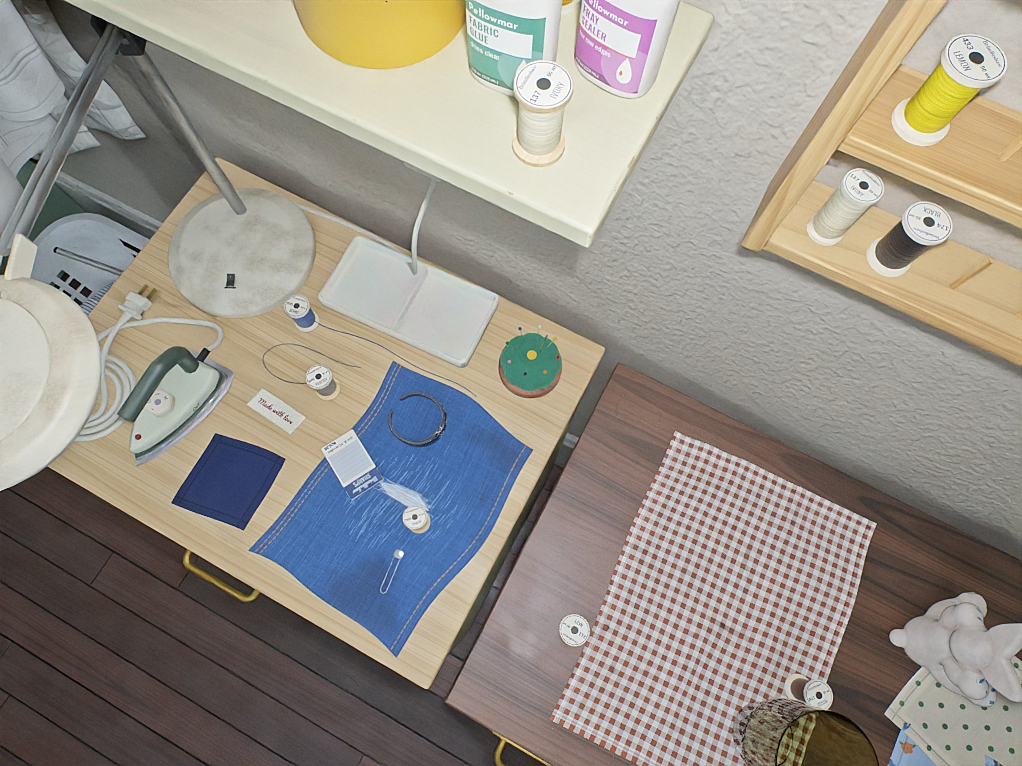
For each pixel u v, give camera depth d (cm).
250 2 38.3
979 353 53.5
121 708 136.9
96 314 80.4
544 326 81.2
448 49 37.5
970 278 42.2
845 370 65.1
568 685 70.5
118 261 156.1
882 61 30.2
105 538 147.4
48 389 39.6
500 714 69.6
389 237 91.5
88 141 98.7
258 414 76.9
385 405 77.4
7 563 145.3
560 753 68.5
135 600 143.5
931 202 43.1
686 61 37.7
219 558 71.7
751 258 57.1
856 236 44.6
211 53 37.2
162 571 145.5
